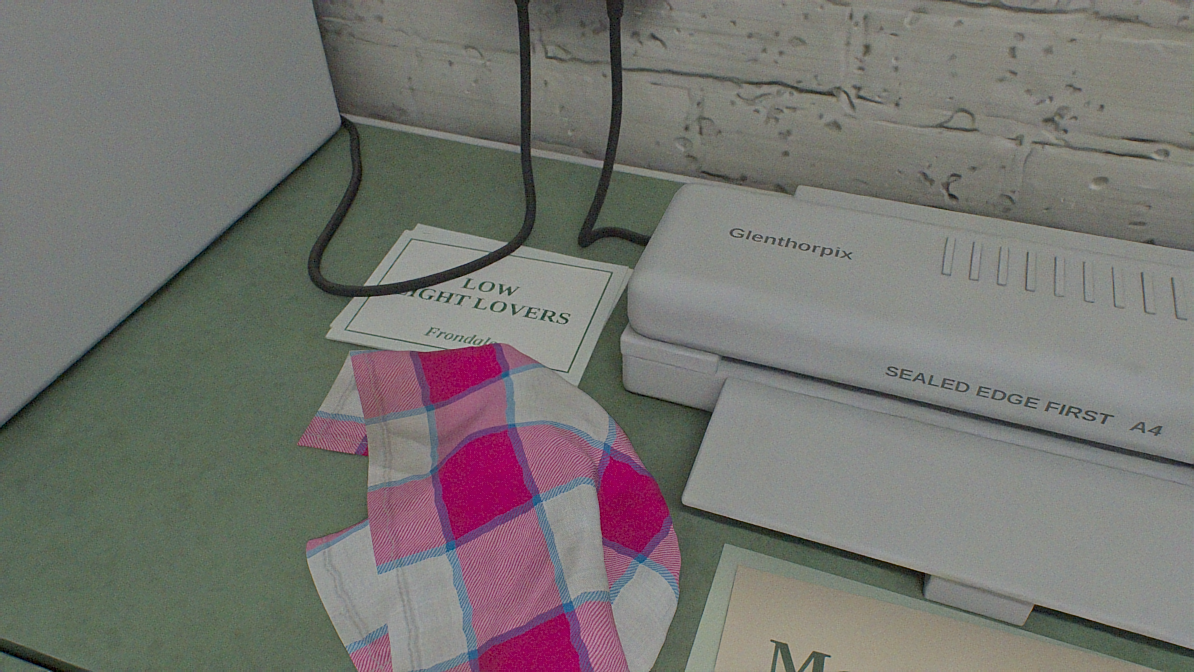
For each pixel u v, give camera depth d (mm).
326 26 667
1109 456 402
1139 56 496
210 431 466
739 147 613
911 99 552
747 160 617
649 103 615
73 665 376
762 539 413
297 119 623
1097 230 566
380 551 401
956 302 408
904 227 451
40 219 454
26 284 455
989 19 509
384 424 465
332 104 657
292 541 416
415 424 464
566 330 514
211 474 446
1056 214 568
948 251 434
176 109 520
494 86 649
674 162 638
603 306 529
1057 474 395
